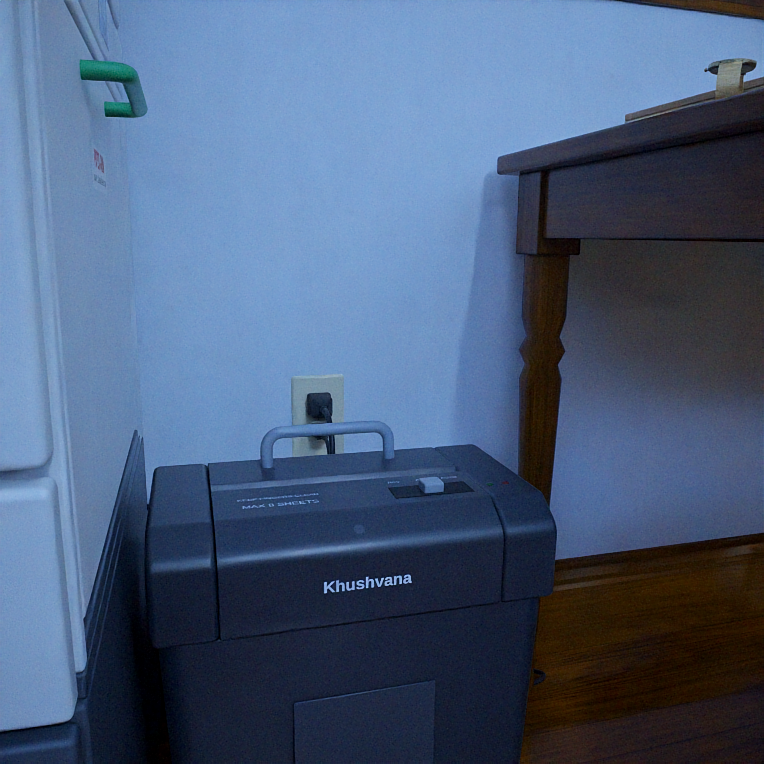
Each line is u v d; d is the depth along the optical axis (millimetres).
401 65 875
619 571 1103
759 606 1195
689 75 984
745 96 496
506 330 984
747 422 1132
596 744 892
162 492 593
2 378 291
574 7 920
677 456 1107
